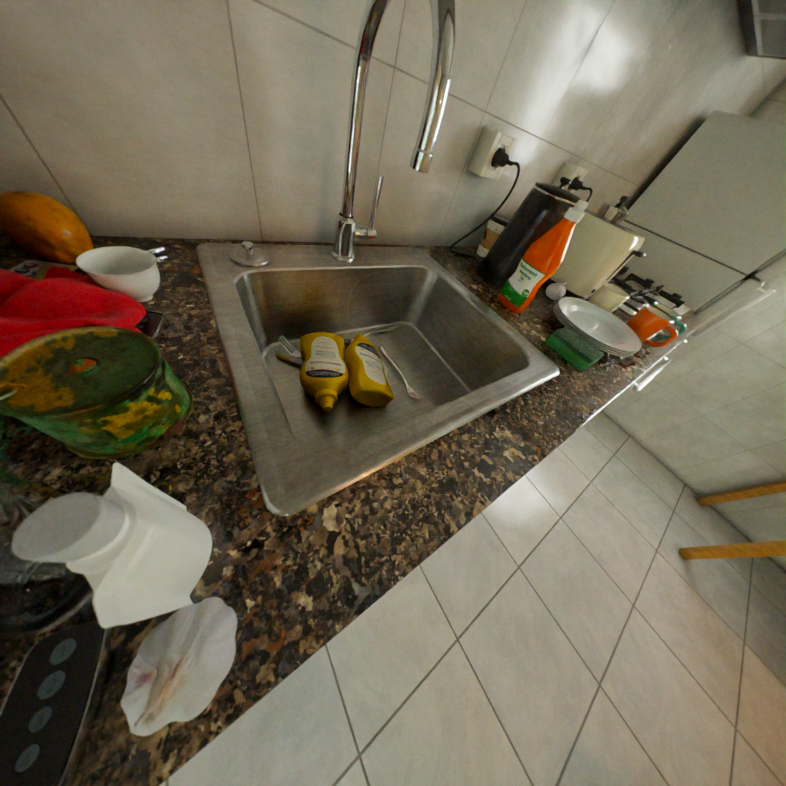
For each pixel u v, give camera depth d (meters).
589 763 0.749
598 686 0.870
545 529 1.190
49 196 0.330
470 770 0.685
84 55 0.273
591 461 1.555
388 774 0.648
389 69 0.406
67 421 0.161
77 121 0.300
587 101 0.641
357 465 0.248
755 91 1.005
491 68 0.477
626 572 1.156
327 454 0.249
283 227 0.501
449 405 0.335
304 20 0.328
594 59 0.567
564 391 0.428
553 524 1.217
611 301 0.640
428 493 0.252
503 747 0.726
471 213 0.725
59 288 0.252
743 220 0.915
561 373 0.463
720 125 0.903
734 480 1.461
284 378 0.497
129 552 0.109
